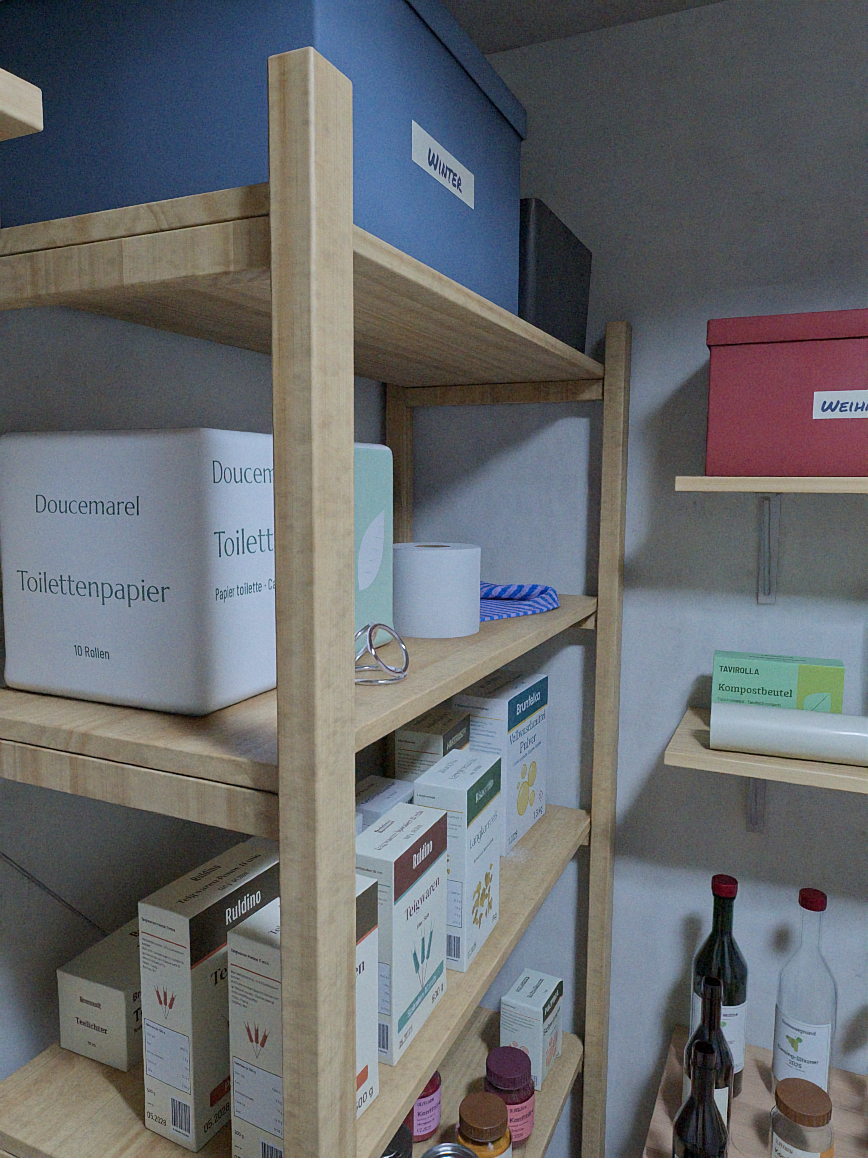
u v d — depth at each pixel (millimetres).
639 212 1187
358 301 685
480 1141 1003
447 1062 1262
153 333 876
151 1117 645
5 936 749
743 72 1112
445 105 694
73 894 818
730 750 1014
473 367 1080
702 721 1145
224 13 544
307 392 449
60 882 802
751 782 1088
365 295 663
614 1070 1335
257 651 646
